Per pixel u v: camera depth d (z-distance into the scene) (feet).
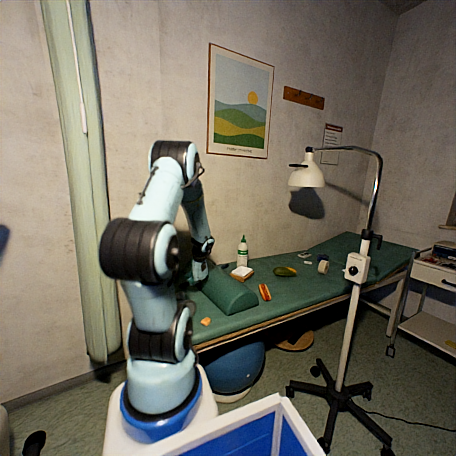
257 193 5.423
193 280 3.362
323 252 6.213
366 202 7.491
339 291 4.224
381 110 6.908
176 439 1.562
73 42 2.393
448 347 4.709
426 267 4.749
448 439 3.853
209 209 4.893
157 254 1.226
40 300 3.744
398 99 6.522
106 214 3.014
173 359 1.649
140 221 1.308
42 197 3.457
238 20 4.307
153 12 3.636
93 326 3.157
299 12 4.904
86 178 2.714
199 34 4.027
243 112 4.717
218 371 3.751
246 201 5.319
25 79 3.112
